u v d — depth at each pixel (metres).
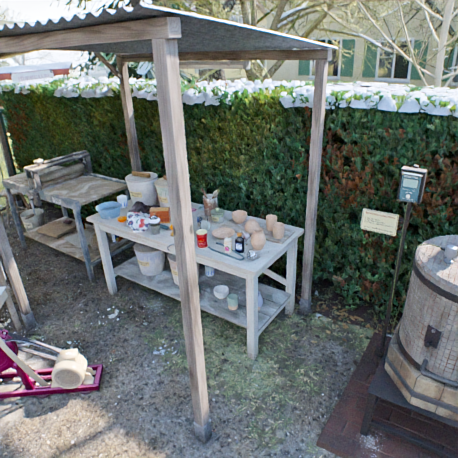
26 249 4.224
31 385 2.360
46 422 2.234
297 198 3.221
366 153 2.544
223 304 2.896
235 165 3.159
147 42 2.102
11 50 1.696
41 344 2.404
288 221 3.321
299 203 2.963
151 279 3.237
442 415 1.755
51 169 4.113
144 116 3.601
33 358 2.726
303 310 3.089
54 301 3.359
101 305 3.293
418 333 1.754
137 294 3.425
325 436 2.075
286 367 2.608
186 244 1.548
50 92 4.163
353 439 2.052
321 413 2.270
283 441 2.112
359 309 3.147
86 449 2.077
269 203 3.115
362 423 2.038
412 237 2.625
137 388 2.477
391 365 1.974
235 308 2.830
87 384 2.424
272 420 2.239
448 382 1.609
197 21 1.316
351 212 2.809
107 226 2.980
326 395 2.388
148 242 2.835
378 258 2.812
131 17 1.254
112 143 3.935
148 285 3.157
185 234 1.527
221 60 2.627
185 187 1.460
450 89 2.623
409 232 2.666
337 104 2.526
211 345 2.808
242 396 2.402
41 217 4.526
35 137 4.720
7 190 3.891
